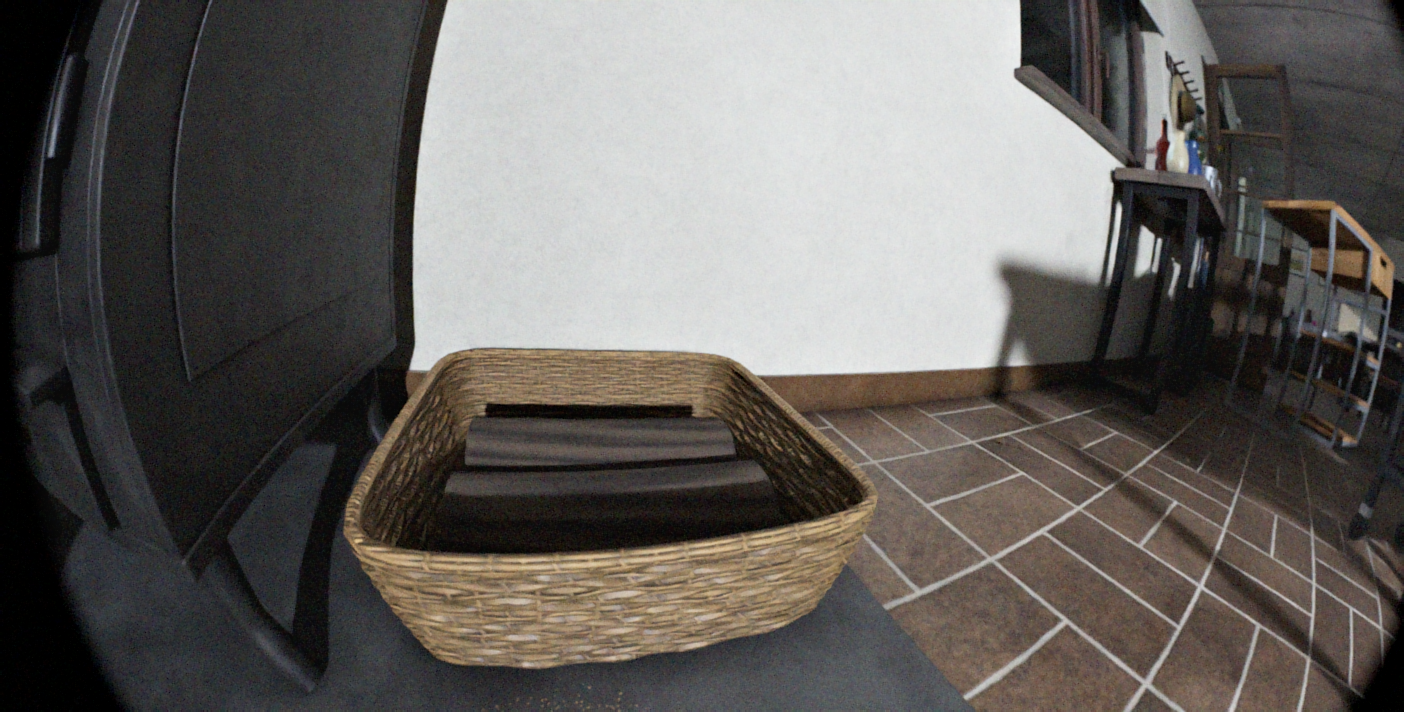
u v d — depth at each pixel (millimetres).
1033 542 474
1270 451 685
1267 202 930
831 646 323
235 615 110
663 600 259
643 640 280
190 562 77
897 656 309
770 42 654
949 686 269
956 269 933
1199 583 314
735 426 605
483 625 217
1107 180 1143
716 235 713
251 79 126
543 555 219
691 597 272
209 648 96
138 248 64
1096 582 376
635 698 251
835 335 851
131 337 62
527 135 566
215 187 120
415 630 207
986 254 962
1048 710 222
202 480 108
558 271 636
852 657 310
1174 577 344
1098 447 778
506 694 224
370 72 287
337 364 308
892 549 471
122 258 53
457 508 293
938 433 818
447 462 429
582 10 538
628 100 605
